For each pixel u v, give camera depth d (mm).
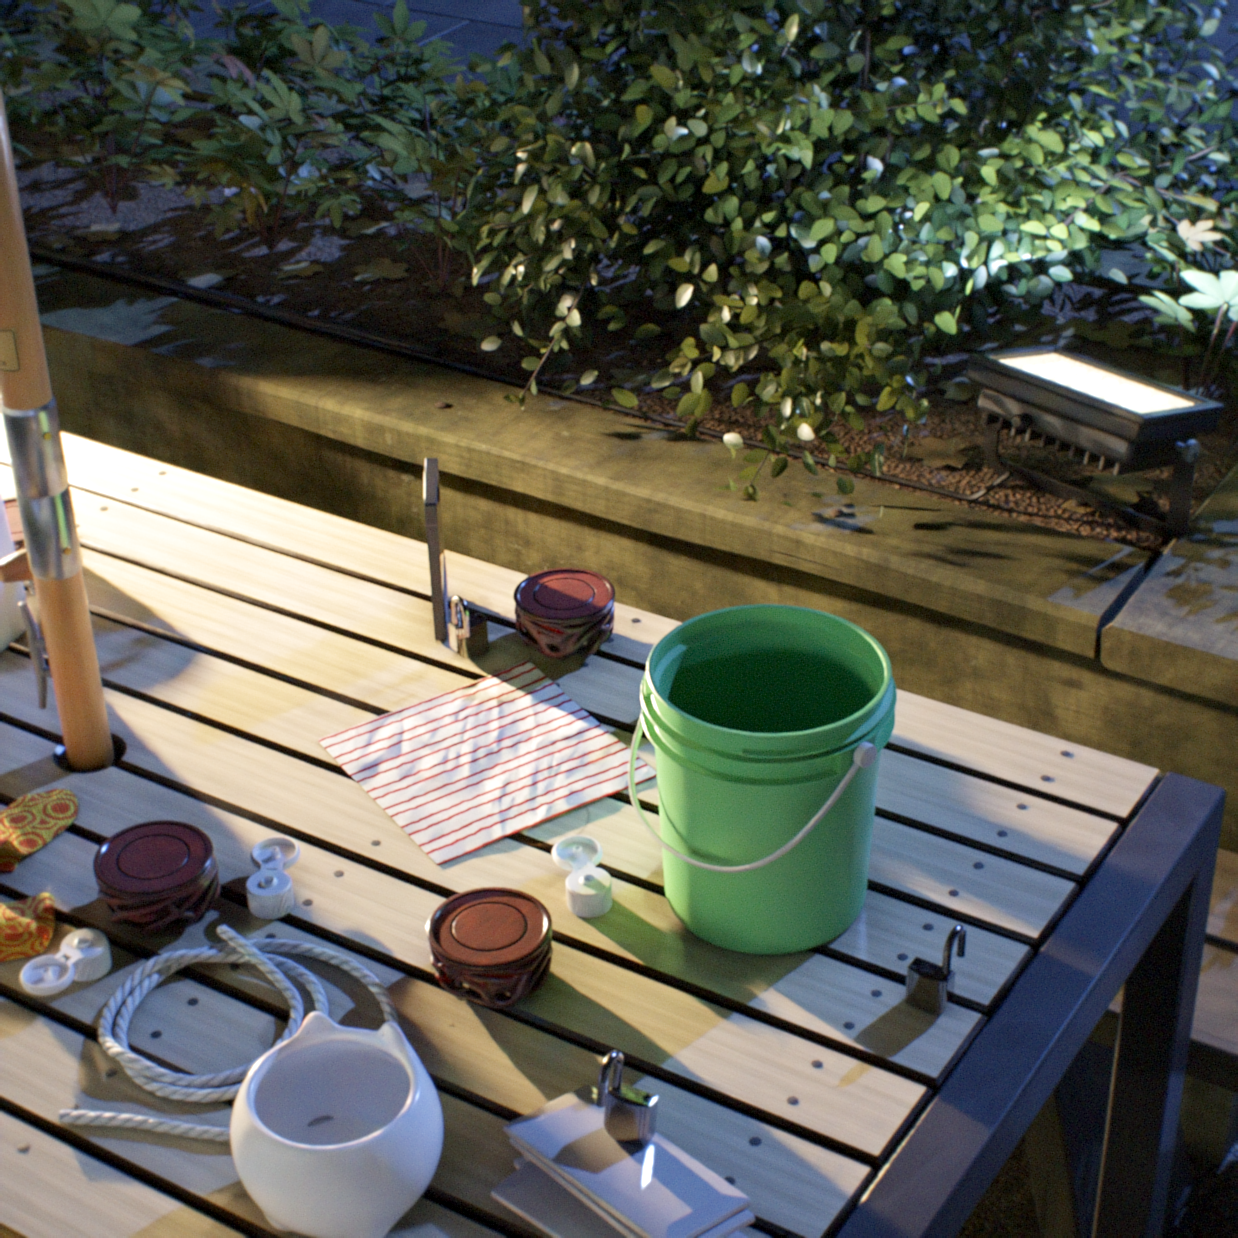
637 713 1918
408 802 1818
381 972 1647
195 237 3096
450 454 2563
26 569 1840
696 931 1664
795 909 1625
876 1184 1458
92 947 1643
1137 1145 1970
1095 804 1795
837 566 2342
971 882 1716
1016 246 2384
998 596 2251
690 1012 1602
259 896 1690
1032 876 1720
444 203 3175
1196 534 2329
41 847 1779
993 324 2522
